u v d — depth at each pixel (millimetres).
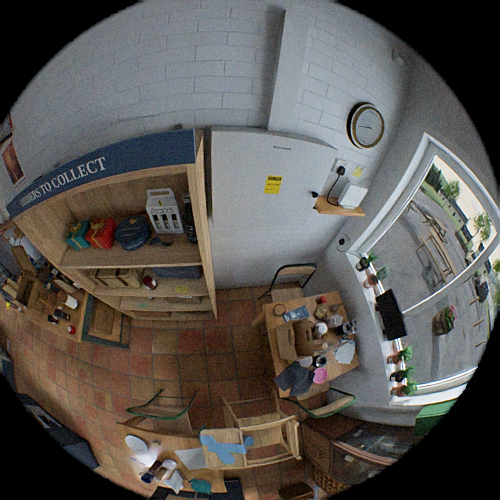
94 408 650
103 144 461
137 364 1226
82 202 644
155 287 968
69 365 882
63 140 329
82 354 1069
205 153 638
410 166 472
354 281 1079
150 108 412
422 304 500
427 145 316
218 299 1828
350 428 474
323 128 554
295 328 916
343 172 696
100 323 1076
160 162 295
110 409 744
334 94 397
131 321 1520
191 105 446
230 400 1130
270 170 624
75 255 609
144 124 461
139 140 241
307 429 756
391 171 623
